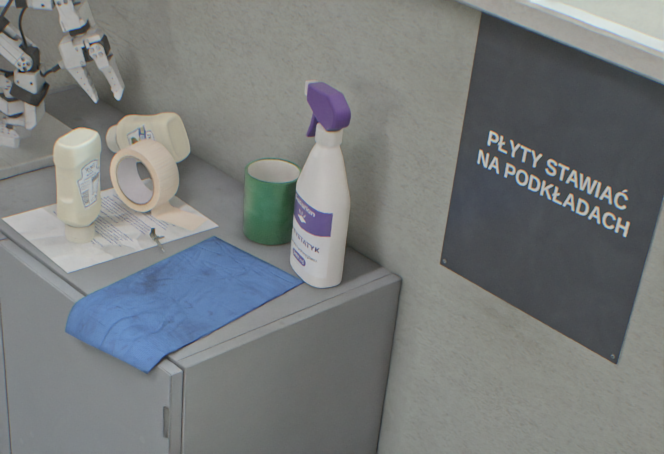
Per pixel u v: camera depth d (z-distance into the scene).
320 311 1.644
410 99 1.599
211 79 1.893
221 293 1.657
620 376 1.502
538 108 1.449
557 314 1.539
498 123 1.502
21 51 1.854
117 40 2.042
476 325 1.654
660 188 1.364
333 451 1.828
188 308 1.622
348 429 1.826
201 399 1.568
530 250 1.535
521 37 1.432
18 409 1.878
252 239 1.774
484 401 1.694
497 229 1.563
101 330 1.580
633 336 1.466
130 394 1.600
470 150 1.550
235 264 1.720
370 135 1.677
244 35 1.799
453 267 1.645
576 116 1.413
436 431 1.790
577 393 1.563
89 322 1.595
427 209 1.646
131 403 1.607
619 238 1.428
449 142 1.575
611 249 1.442
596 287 1.478
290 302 1.656
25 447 1.909
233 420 1.633
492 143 1.520
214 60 1.871
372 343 1.757
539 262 1.531
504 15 1.402
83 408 1.714
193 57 1.907
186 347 1.554
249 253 1.752
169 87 1.980
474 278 1.623
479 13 1.468
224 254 1.740
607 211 1.428
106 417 1.673
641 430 1.507
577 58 1.385
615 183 1.406
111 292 1.639
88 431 1.728
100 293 1.634
